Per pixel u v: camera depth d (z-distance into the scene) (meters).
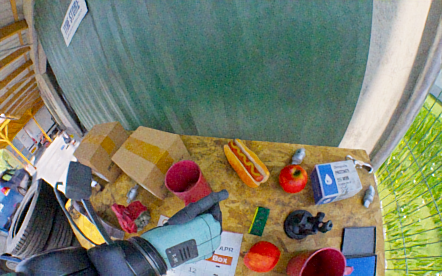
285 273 0.163
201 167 0.403
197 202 0.181
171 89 0.549
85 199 0.064
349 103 0.339
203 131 0.665
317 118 0.446
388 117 0.335
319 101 0.397
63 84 0.798
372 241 0.123
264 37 0.318
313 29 0.240
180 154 0.385
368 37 0.165
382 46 0.185
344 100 0.344
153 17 0.318
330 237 0.187
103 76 0.573
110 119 0.917
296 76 0.361
